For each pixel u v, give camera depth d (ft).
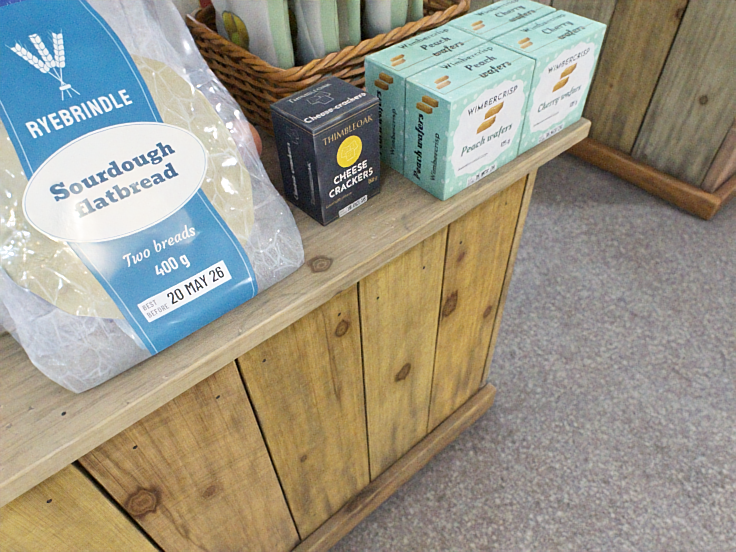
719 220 4.859
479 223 2.232
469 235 2.233
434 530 3.119
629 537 3.057
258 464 2.136
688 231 4.774
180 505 1.928
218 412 1.767
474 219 2.184
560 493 3.240
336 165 1.740
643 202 5.068
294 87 1.967
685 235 4.741
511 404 3.661
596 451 3.412
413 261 2.047
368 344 2.178
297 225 1.875
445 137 1.755
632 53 4.753
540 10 2.110
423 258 2.084
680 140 4.805
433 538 3.090
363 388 2.408
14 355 1.531
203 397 1.672
